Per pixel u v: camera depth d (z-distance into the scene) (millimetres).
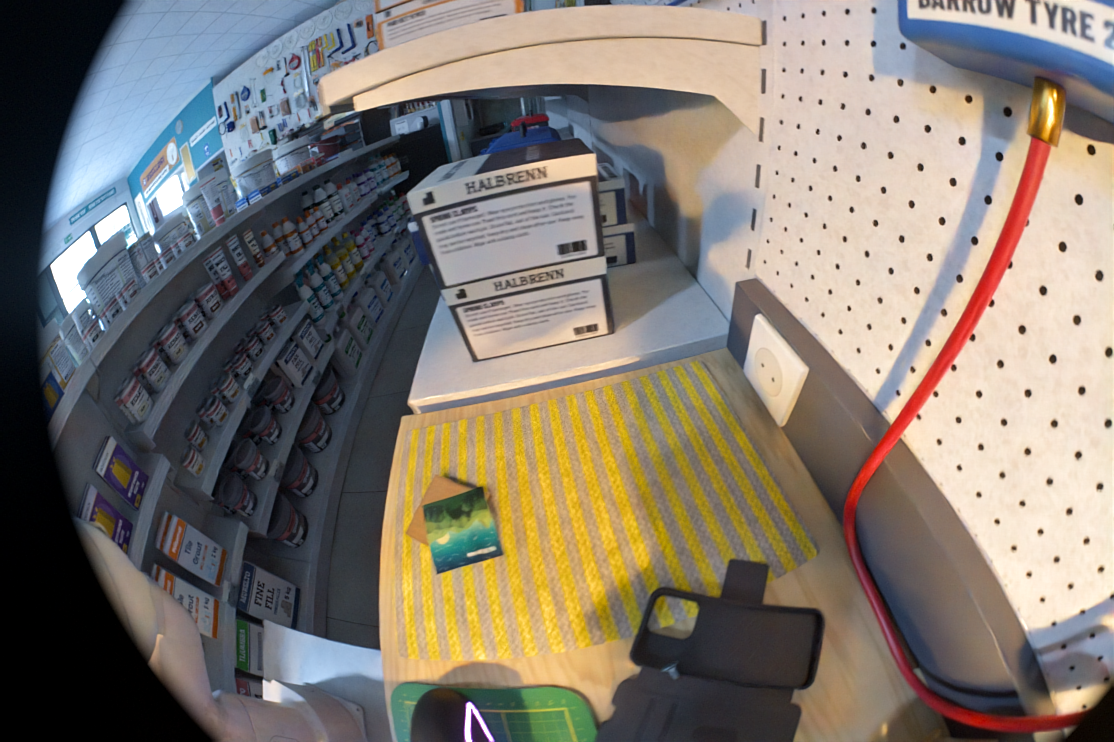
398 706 95
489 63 207
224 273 587
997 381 118
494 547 235
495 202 317
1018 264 98
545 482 291
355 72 165
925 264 163
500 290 378
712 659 158
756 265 374
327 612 574
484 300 380
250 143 2963
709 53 245
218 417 477
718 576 215
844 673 126
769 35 228
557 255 372
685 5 338
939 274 154
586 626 186
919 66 118
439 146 2413
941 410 161
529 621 186
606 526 257
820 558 214
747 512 258
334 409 1210
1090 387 57
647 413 354
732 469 294
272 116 2962
